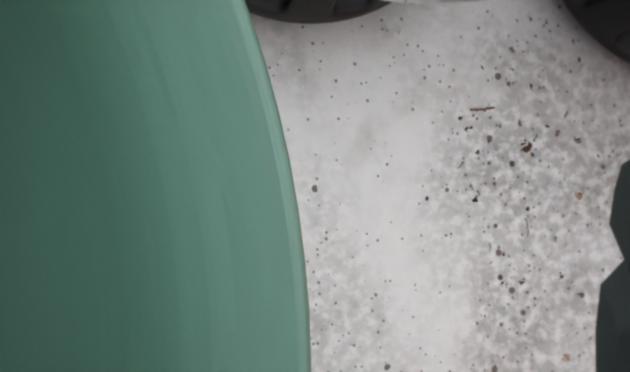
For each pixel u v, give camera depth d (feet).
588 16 1.239
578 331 1.270
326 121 1.206
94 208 0.761
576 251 1.273
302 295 0.679
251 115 0.680
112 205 0.740
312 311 1.195
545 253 1.264
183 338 0.706
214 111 0.687
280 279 0.681
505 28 1.261
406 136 1.228
